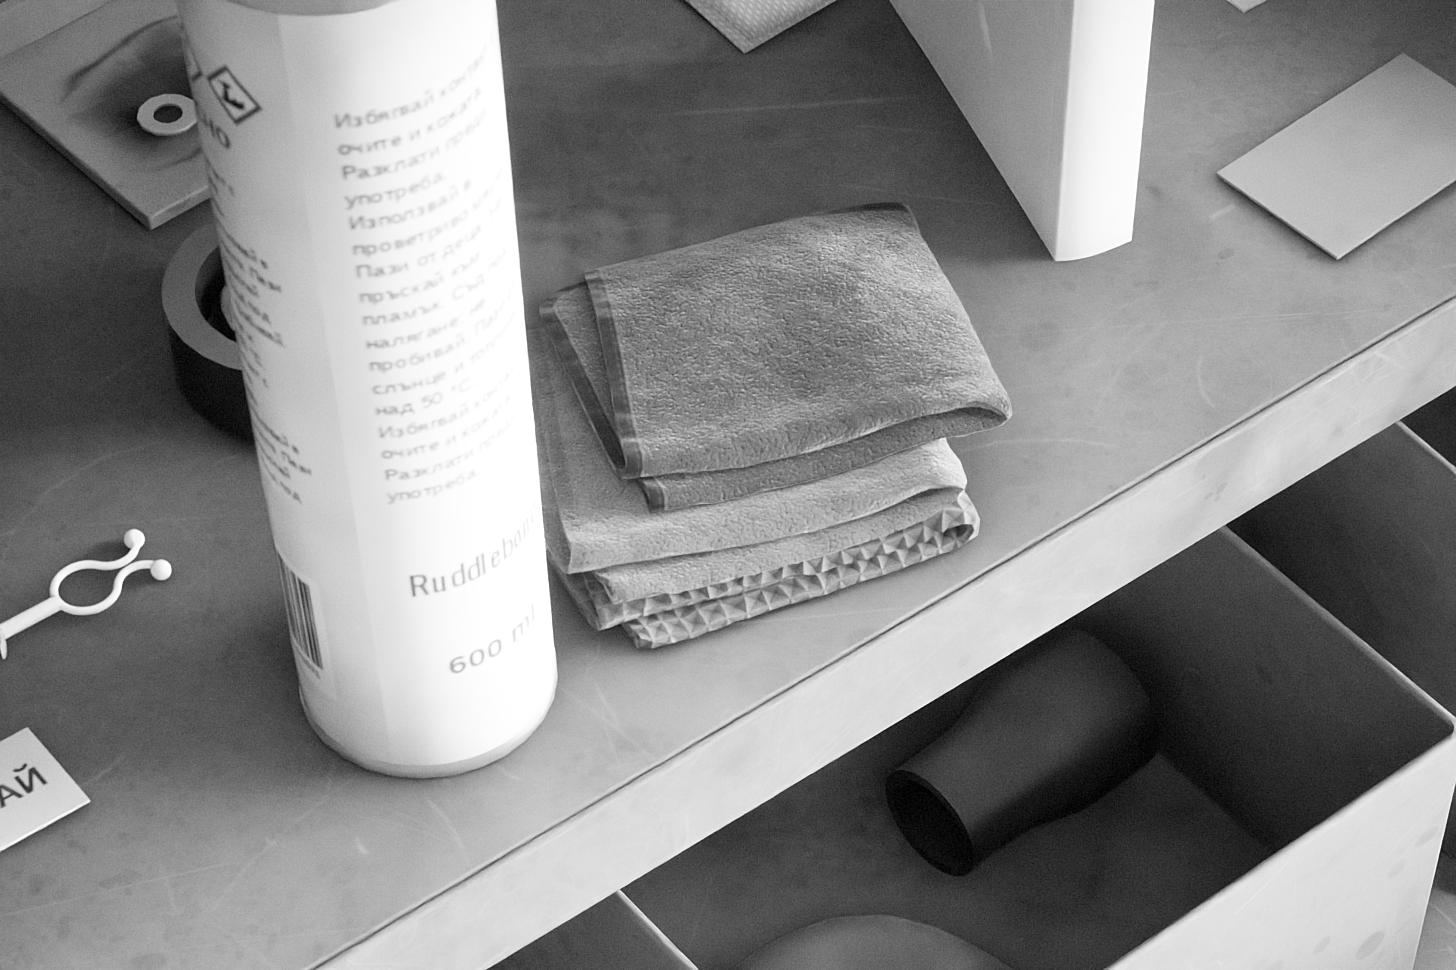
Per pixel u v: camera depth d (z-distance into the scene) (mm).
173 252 1012
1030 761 1460
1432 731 1357
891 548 936
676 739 908
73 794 892
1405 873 1391
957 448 970
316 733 908
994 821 1455
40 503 954
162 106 1040
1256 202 1026
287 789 897
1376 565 1441
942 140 1044
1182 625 1463
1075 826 1511
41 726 909
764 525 925
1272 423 983
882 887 1491
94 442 968
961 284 1008
